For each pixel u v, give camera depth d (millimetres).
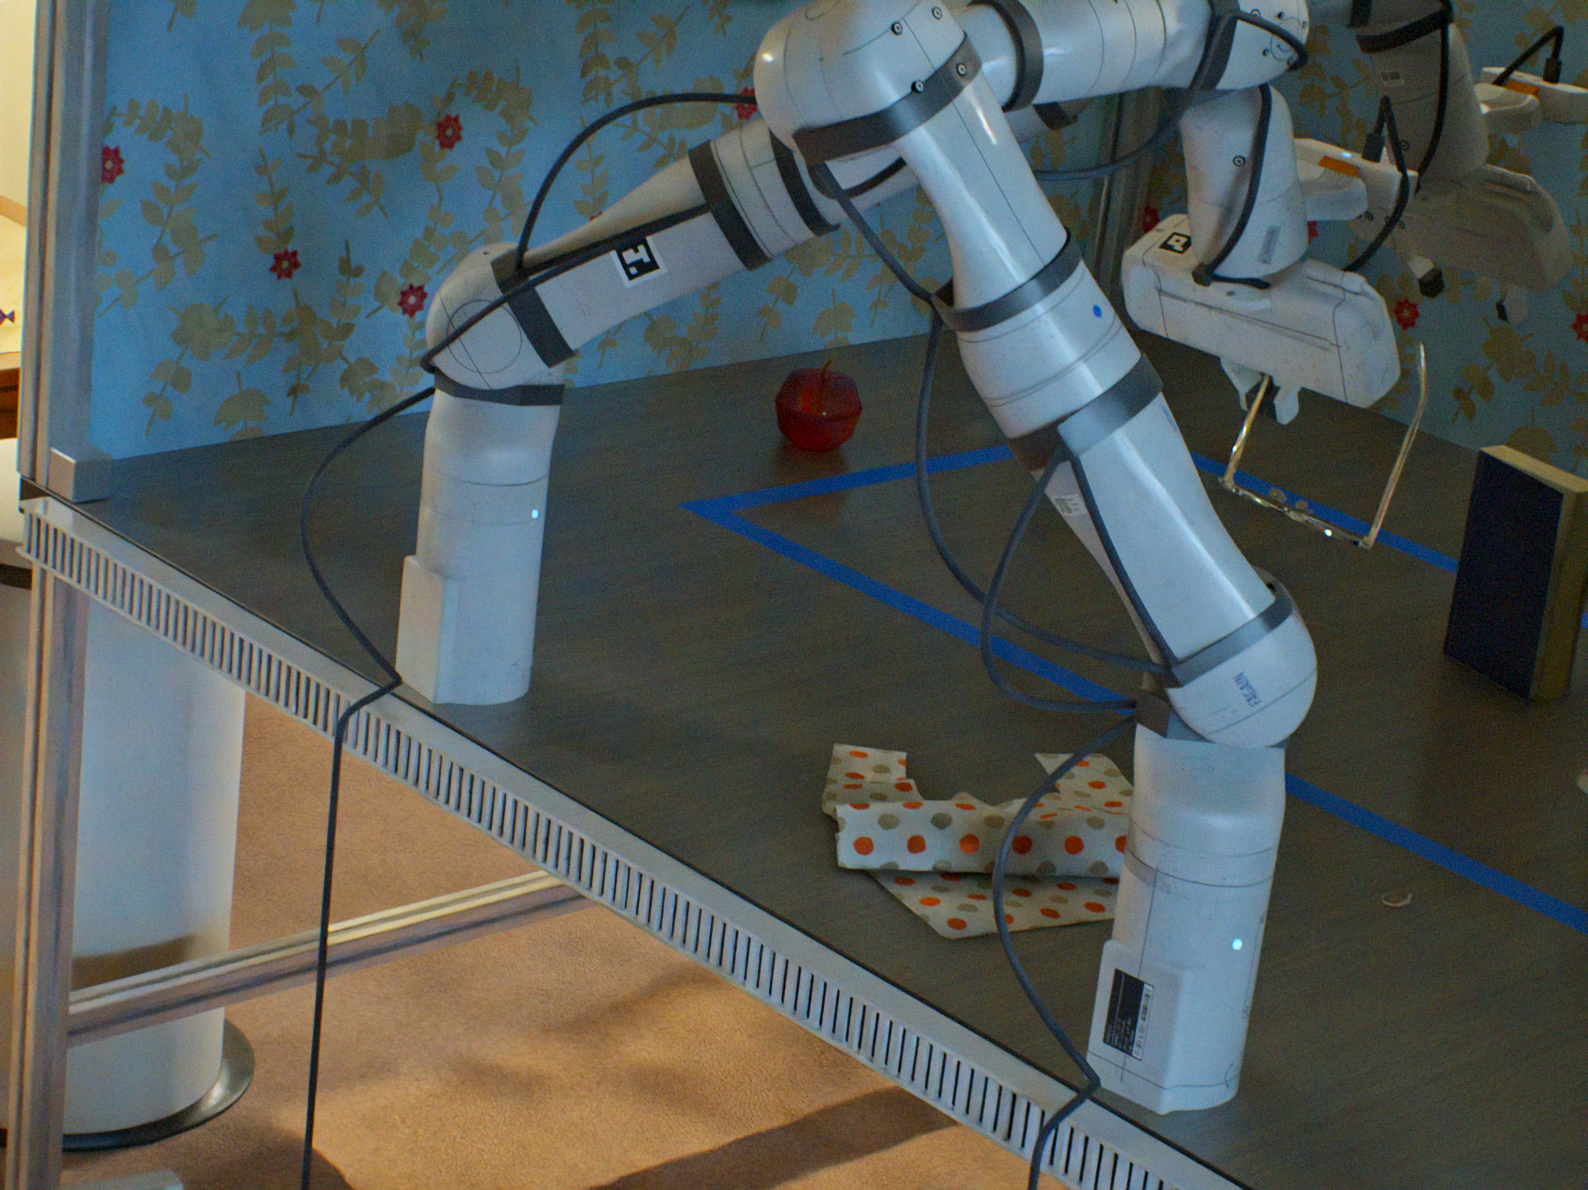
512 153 3471
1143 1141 2359
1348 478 3629
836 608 3150
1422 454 3726
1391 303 3803
